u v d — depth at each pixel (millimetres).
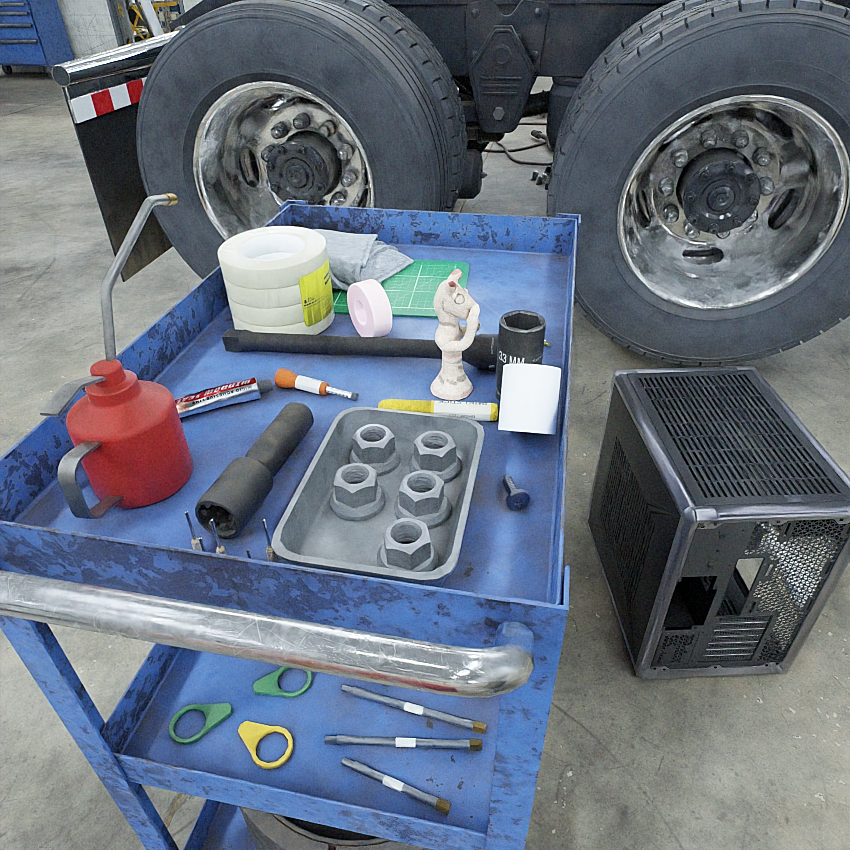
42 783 1173
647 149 1756
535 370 582
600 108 1708
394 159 1883
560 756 1196
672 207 2058
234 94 1897
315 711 770
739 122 1904
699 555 1093
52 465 582
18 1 7081
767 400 1278
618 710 1266
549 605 394
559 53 2329
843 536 1077
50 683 596
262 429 645
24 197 3980
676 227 2115
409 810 680
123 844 1091
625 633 1358
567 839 1086
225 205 2179
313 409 672
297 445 624
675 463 1129
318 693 789
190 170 2056
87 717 625
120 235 2291
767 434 1190
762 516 1030
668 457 1143
